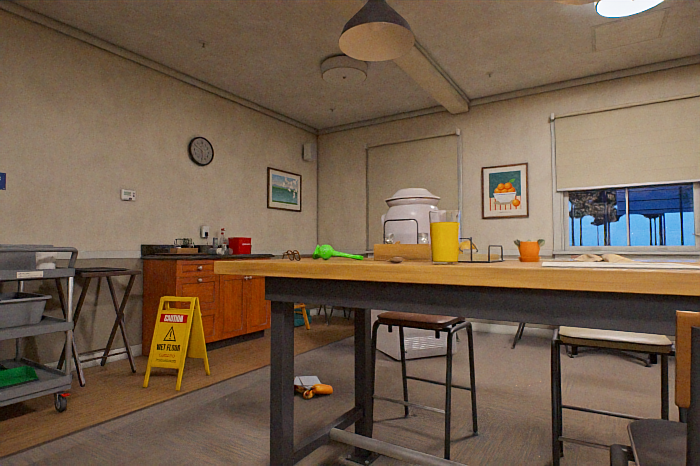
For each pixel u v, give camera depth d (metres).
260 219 5.008
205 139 4.287
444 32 3.324
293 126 5.591
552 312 0.908
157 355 2.855
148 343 3.627
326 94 4.650
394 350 3.484
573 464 1.798
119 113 3.566
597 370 3.186
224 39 3.428
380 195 5.410
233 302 3.981
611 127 4.042
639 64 3.908
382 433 2.104
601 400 2.556
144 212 3.740
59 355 3.130
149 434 2.098
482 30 3.295
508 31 3.311
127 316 3.583
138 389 2.773
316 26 3.231
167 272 3.514
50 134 3.114
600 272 0.820
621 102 4.041
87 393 2.698
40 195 3.049
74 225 3.241
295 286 1.304
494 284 0.929
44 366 2.605
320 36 3.383
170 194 3.970
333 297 1.224
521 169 4.506
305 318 4.815
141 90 3.743
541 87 4.410
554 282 0.863
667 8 2.991
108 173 3.474
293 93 4.619
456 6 2.968
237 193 4.701
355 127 5.681
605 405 2.474
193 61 3.828
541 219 4.392
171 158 3.988
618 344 1.445
